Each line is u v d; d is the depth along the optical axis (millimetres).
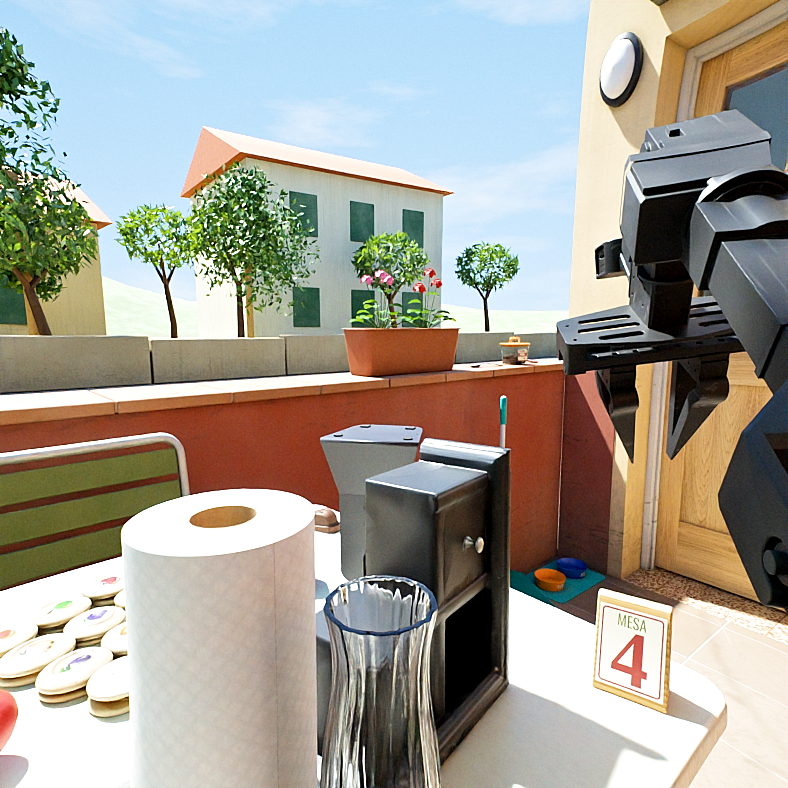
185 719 323
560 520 2816
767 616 2324
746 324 225
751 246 244
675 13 2246
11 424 1234
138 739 341
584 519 2710
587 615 2278
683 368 449
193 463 1507
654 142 348
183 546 322
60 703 573
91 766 495
